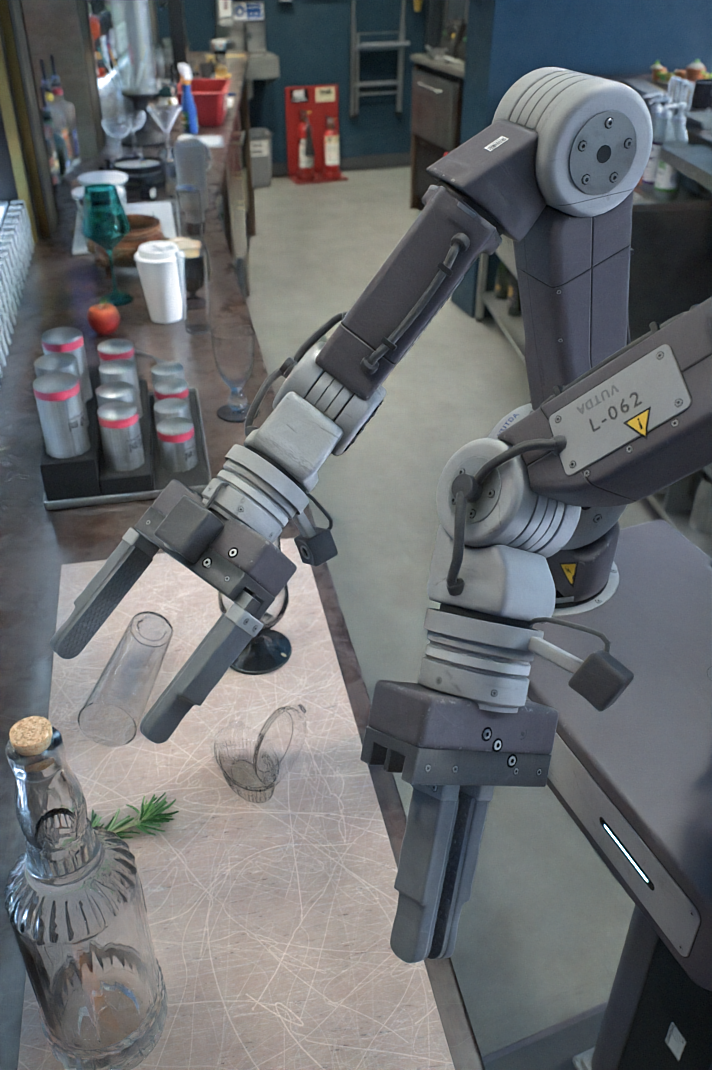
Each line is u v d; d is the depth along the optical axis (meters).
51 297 2.004
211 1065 0.684
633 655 0.796
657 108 3.149
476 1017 1.739
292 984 0.735
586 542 0.829
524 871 2.002
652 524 0.964
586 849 2.049
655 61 4.100
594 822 0.712
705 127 3.116
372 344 0.665
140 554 0.703
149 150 3.183
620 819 0.676
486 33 3.998
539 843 2.061
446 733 0.508
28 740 0.524
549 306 0.716
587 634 0.819
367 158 7.177
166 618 1.109
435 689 0.530
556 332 0.725
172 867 0.824
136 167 2.691
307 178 6.868
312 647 1.067
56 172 2.778
